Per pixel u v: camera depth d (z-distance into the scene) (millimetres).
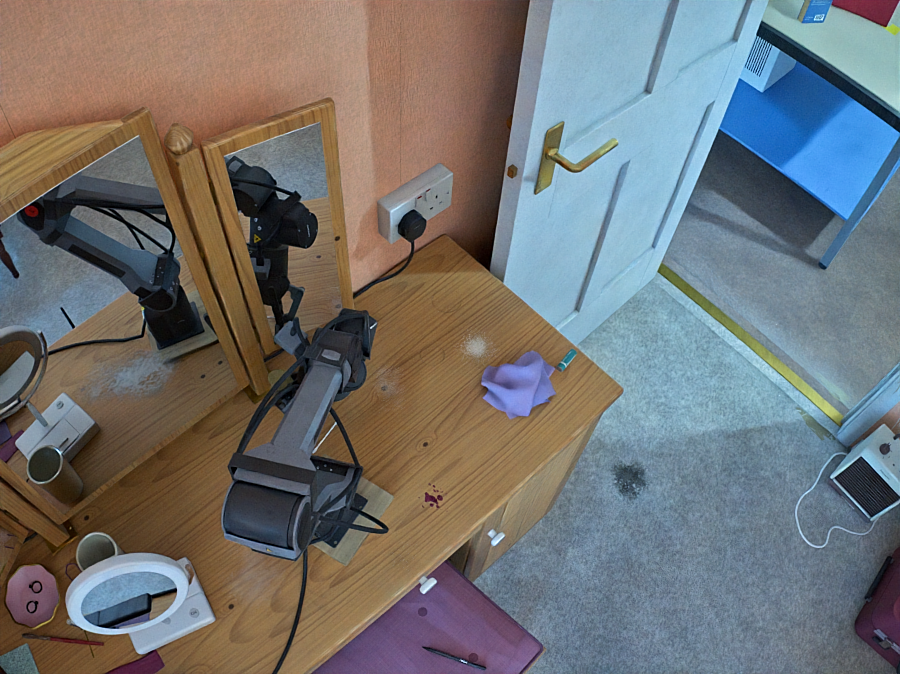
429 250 1402
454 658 1237
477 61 1122
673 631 1720
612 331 2216
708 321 2258
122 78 679
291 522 685
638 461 1982
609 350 2178
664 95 1362
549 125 1109
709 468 1978
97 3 593
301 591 1029
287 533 685
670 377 2137
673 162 1729
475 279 1369
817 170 2372
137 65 683
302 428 776
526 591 1769
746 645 1698
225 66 775
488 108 1242
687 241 2440
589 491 1927
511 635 1278
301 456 740
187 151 746
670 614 1745
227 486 1118
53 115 642
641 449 2003
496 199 1503
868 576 1800
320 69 891
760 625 1728
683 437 2029
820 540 1863
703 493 1935
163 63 707
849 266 2437
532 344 1297
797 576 1804
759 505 1919
